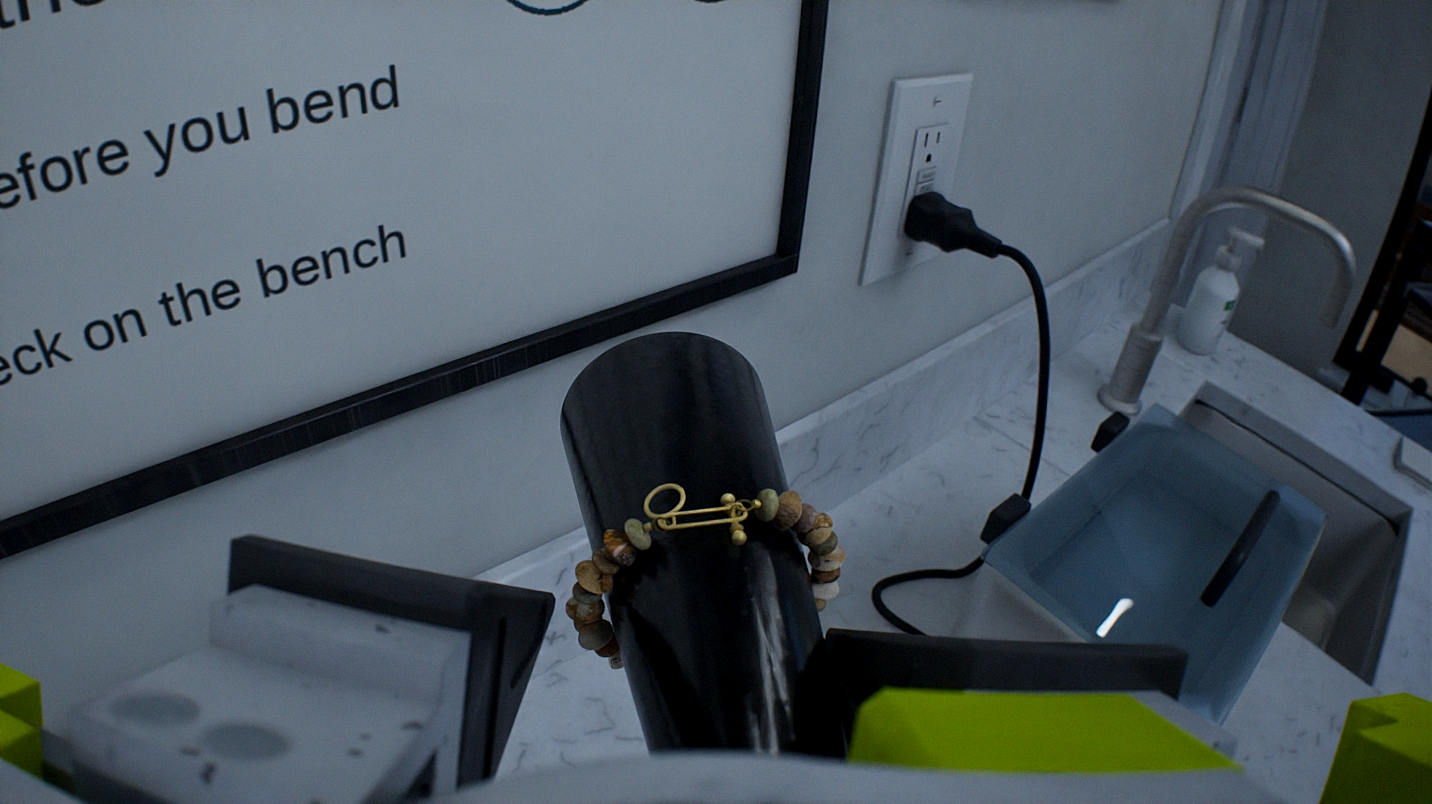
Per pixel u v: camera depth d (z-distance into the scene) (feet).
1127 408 2.080
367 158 0.769
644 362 0.498
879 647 0.296
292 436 0.847
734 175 1.093
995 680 0.206
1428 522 1.562
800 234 1.213
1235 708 1.211
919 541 1.696
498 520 1.175
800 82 1.064
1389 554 1.638
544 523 1.243
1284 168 4.476
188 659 0.182
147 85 0.601
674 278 1.121
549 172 0.911
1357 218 4.271
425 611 0.220
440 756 0.194
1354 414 2.057
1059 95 1.626
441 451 1.043
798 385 1.493
